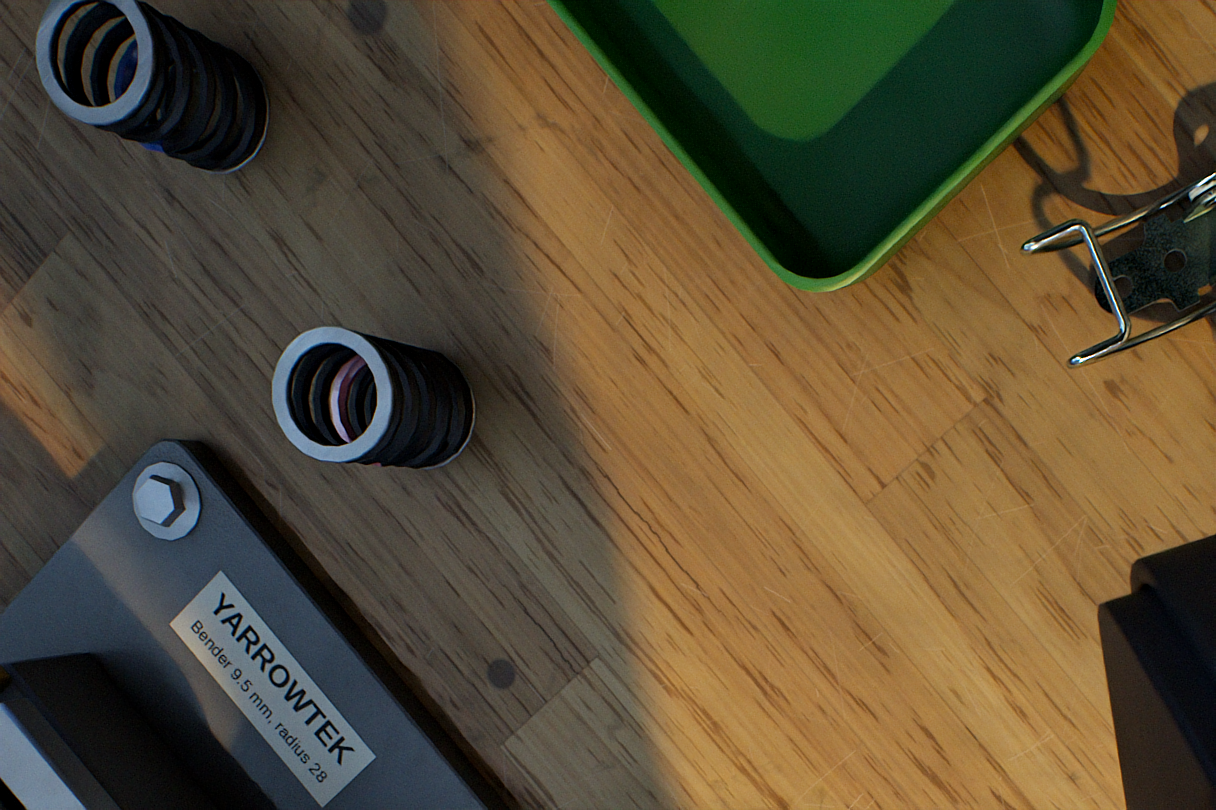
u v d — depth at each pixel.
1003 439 0.352
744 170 0.349
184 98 0.345
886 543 0.362
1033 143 0.338
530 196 0.367
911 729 0.370
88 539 0.399
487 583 0.388
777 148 0.347
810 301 0.356
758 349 0.361
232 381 0.394
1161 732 0.056
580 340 0.371
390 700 0.387
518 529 0.383
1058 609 0.356
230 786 0.403
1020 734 0.364
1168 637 0.056
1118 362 0.343
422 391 0.354
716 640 0.377
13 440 0.412
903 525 0.361
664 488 0.373
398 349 0.352
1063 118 0.336
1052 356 0.346
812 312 0.356
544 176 0.365
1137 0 0.328
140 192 0.390
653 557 0.377
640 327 0.366
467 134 0.367
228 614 0.393
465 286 0.375
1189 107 0.330
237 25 0.376
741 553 0.371
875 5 0.337
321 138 0.376
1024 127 0.325
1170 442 0.343
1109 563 0.351
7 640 0.411
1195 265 0.332
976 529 0.357
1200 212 0.329
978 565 0.358
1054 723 0.361
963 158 0.337
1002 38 0.332
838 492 0.363
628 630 0.382
